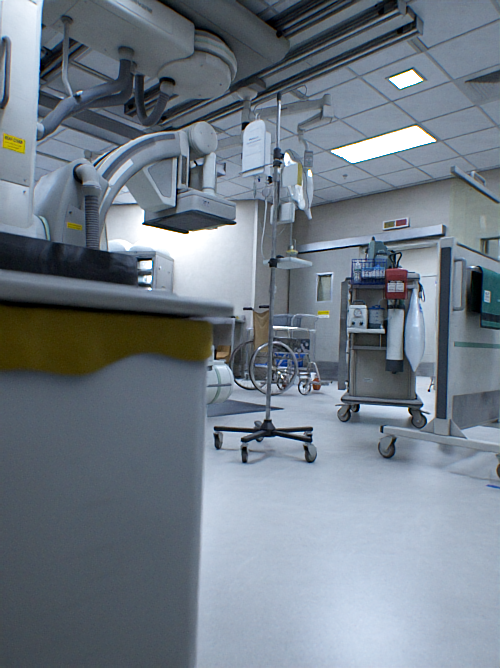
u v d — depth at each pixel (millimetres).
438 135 5593
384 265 3776
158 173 3281
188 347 434
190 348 435
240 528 1542
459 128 5401
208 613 1059
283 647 951
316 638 984
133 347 395
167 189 3336
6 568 333
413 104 4904
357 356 3716
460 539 1523
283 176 2620
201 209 3337
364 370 3699
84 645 373
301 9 3517
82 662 372
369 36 3758
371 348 3673
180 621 437
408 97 4771
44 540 350
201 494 459
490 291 2541
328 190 7696
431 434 2408
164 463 422
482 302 2454
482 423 2731
